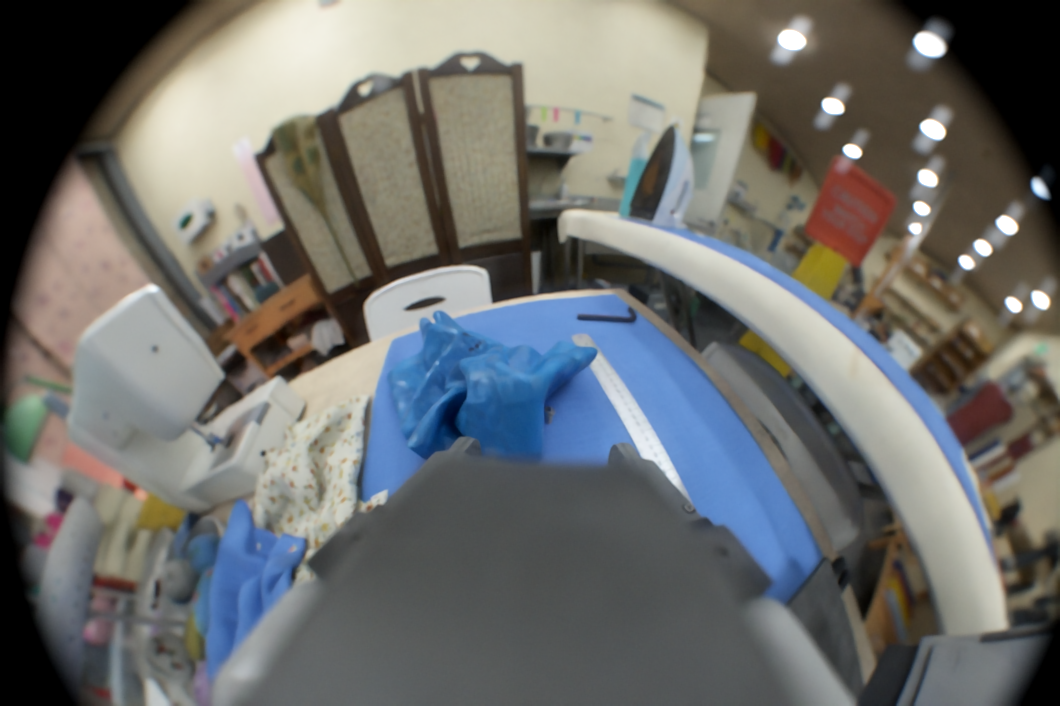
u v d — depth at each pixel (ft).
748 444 0.682
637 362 0.942
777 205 4.620
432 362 0.838
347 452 0.616
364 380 0.930
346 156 0.955
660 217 1.159
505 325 1.128
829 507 0.491
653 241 0.894
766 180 3.697
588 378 0.877
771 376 0.792
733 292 0.603
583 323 1.132
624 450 0.350
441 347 0.828
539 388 0.537
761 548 0.454
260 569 0.267
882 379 0.206
